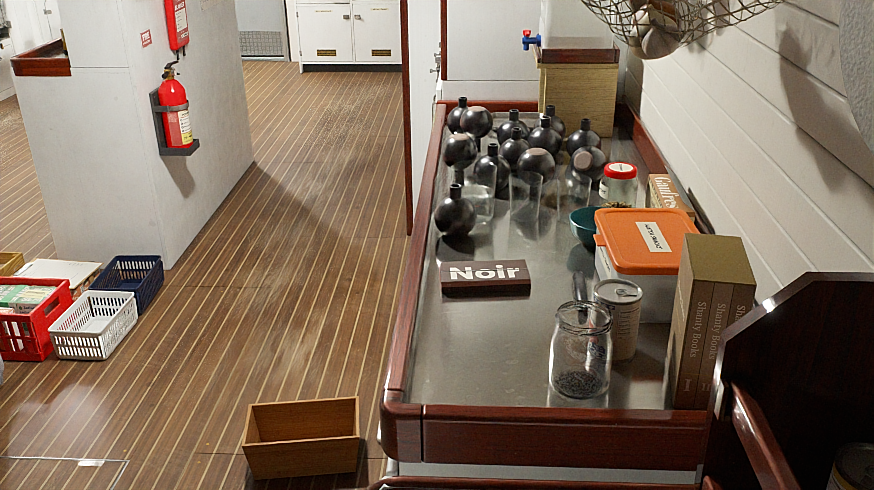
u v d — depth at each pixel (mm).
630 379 1169
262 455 2191
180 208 3531
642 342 1258
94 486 2230
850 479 712
